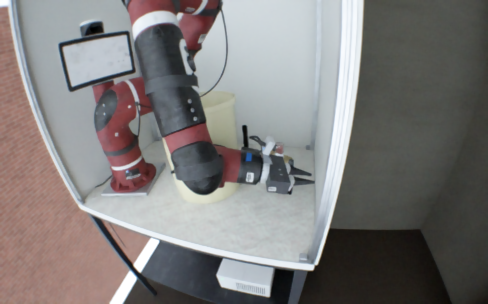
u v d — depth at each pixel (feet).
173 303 3.347
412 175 3.704
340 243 4.514
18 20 0.917
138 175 2.296
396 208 4.226
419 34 2.363
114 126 1.797
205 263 3.463
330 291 3.498
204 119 1.084
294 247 1.572
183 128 1.005
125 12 2.313
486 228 2.199
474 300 2.000
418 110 3.017
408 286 3.226
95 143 2.303
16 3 0.817
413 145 3.375
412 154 3.472
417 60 2.593
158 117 0.998
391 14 2.339
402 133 3.314
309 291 3.556
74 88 1.487
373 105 3.192
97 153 2.352
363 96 3.156
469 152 2.852
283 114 2.883
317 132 2.546
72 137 1.930
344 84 0.762
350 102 0.782
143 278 3.129
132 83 1.785
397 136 3.368
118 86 1.691
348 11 0.608
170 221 1.855
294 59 2.446
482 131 2.472
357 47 0.661
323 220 1.159
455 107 2.766
